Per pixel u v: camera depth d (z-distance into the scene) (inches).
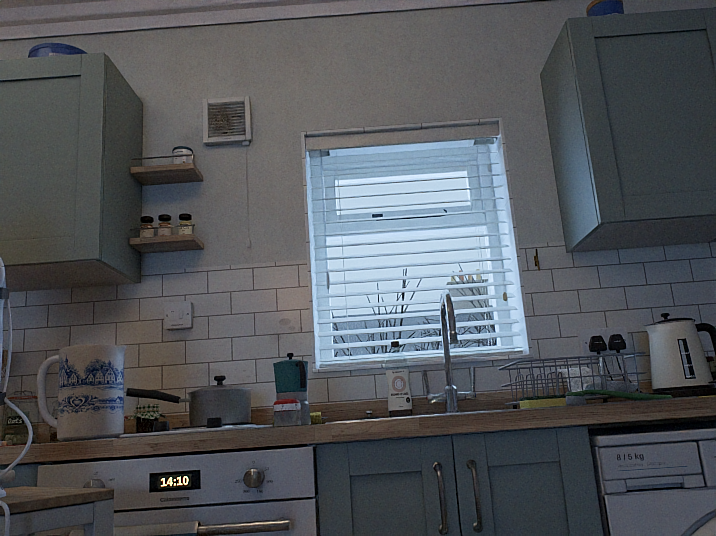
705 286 81.59
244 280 83.14
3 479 43.06
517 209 84.53
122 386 62.46
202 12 91.50
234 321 81.93
